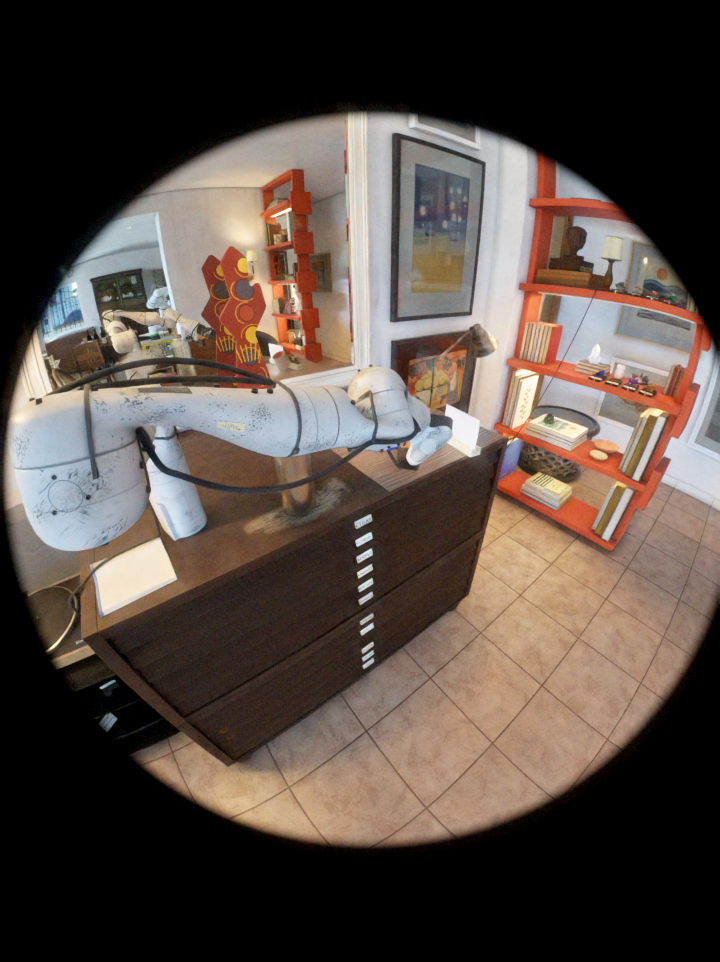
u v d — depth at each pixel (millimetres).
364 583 934
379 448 398
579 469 2609
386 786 976
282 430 287
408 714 1185
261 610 722
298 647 862
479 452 963
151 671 595
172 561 620
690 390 1252
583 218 2229
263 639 756
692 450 2228
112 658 514
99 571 573
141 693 588
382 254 1330
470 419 929
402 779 994
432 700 1228
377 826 861
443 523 1069
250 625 711
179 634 604
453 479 975
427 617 1368
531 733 1094
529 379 1990
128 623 510
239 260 896
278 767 1022
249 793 936
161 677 625
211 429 259
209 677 708
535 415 2552
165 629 570
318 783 982
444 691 1256
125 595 539
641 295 1282
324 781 989
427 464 923
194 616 600
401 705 1215
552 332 1741
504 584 1708
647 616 1473
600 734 1046
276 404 284
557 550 1903
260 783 970
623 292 1337
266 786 963
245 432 271
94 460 186
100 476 193
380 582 973
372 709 1204
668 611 1479
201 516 697
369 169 1115
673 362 2143
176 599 553
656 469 1513
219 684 744
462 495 1073
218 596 622
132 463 219
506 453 2280
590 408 2822
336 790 964
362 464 928
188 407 232
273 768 1018
